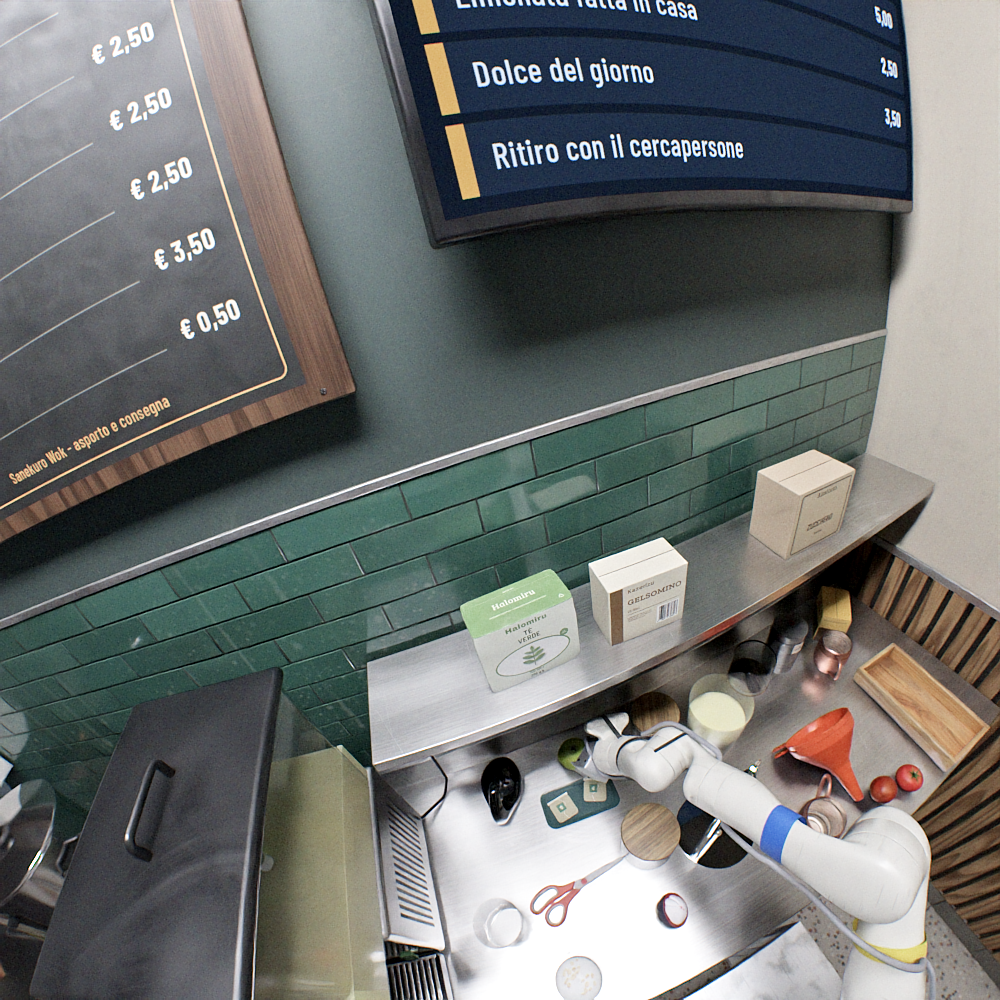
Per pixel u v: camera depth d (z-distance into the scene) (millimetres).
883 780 523
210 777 345
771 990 397
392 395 501
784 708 785
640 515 696
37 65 190
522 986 467
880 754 603
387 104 345
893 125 391
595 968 416
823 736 594
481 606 549
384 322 459
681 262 513
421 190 343
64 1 168
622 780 772
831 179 418
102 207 284
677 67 319
